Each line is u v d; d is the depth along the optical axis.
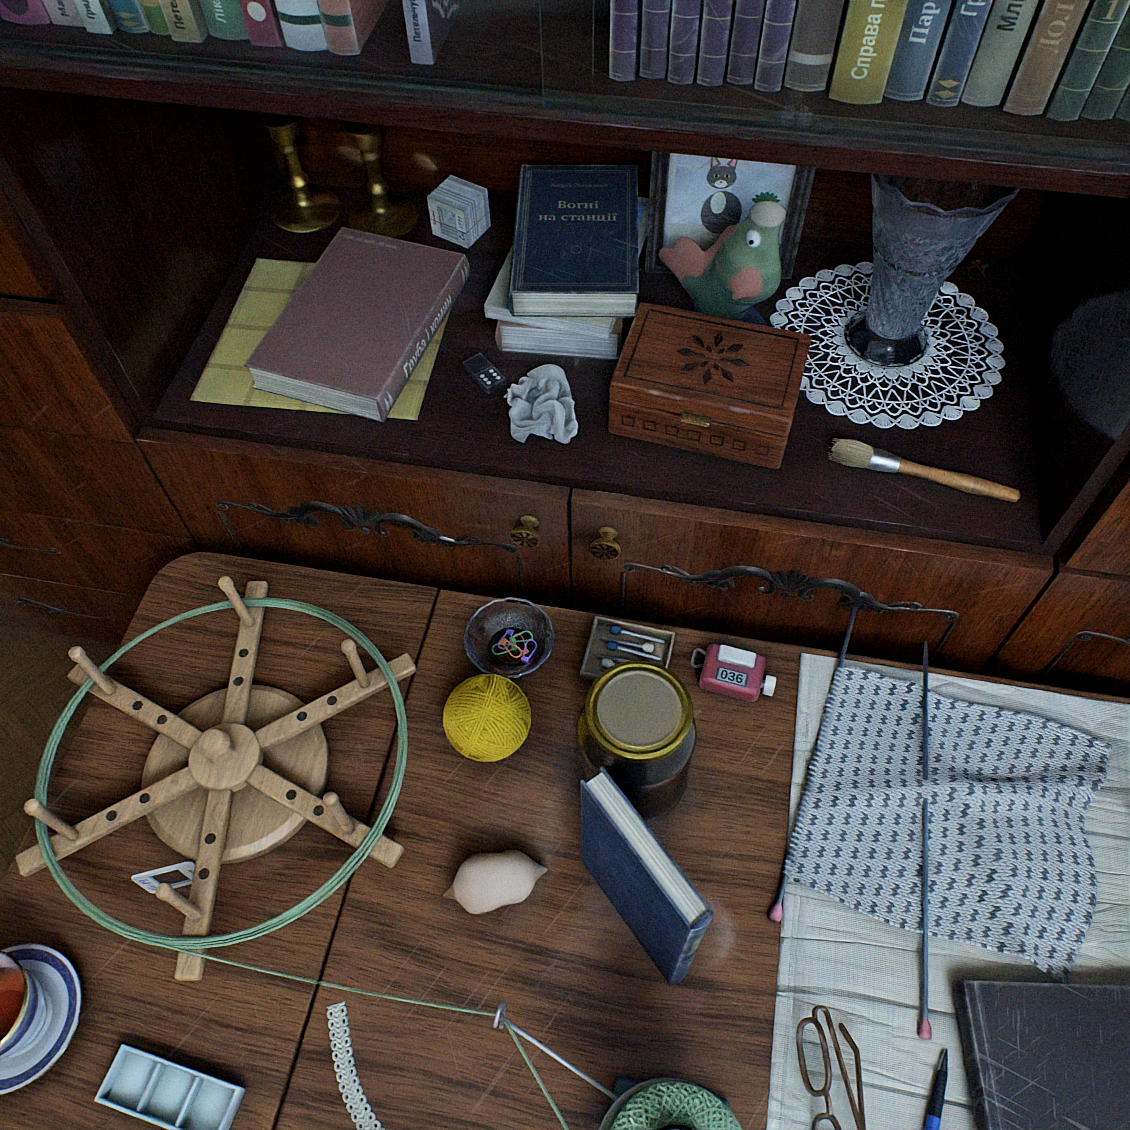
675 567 0.999
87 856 0.881
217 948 0.836
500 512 0.978
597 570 1.033
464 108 0.636
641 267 1.099
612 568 1.025
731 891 0.852
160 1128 0.764
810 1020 0.768
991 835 0.855
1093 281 0.861
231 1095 0.772
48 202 0.797
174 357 1.018
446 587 1.127
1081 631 0.956
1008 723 0.921
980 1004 0.775
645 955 0.825
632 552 0.992
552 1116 0.762
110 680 0.930
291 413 0.992
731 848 0.872
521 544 0.975
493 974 0.819
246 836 0.869
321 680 0.971
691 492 0.928
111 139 0.864
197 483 1.043
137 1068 0.784
